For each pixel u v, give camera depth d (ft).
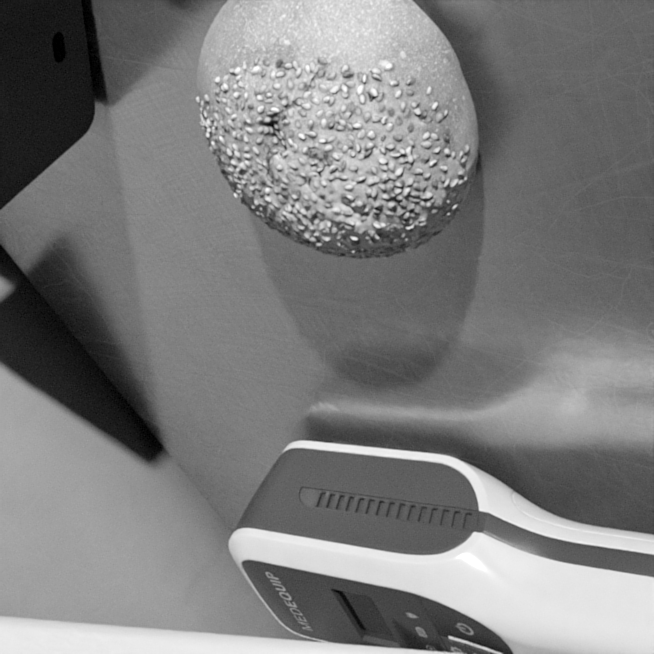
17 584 1.248
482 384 1.004
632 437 0.958
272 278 1.036
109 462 1.373
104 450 1.368
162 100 0.923
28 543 1.264
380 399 1.101
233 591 1.546
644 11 0.659
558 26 0.694
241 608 1.558
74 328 1.296
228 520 1.494
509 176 0.804
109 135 0.993
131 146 0.989
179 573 1.461
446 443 1.103
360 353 1.058
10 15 0.791
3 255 1.262
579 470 1.031
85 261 1.173
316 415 1.182
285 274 1.022
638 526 1.052
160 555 1.435
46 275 1.235
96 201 1.080
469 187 0.831
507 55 0.728
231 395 1.237
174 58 0.879
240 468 1.361
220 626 1.520
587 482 1.039
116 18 0.877
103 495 1.362
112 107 0.961
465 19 0.722
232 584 1.546
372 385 1.089
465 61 0.747
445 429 1.086
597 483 1.032
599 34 0.684
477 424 1.054
